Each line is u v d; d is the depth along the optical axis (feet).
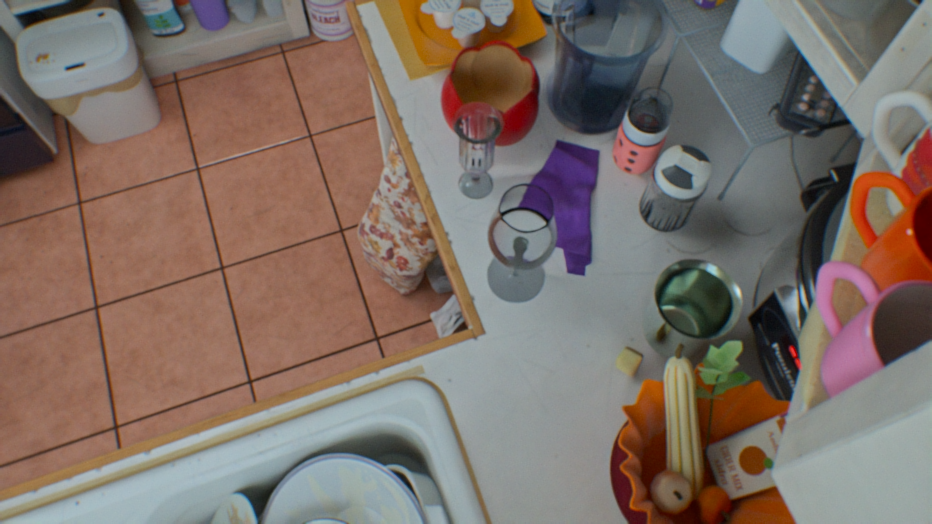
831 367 1.823
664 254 3.492
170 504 3.046
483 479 3.041
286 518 3.162
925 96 1.945
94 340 6.431
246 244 6.844
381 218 5.606
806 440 1.799
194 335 6.456
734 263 3.473
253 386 6.265
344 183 7.135
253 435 3.082
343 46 7.868
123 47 6.465
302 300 6.605
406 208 5.344
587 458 3.080
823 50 2.464
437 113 3.838
